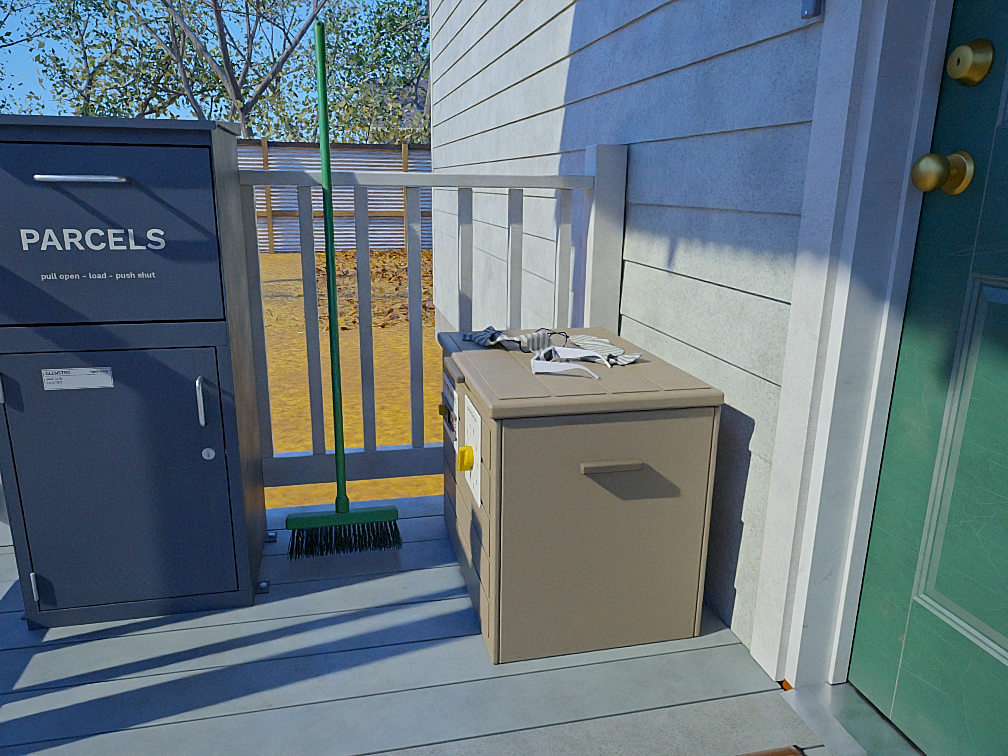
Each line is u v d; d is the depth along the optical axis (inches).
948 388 43.33
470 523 61.31
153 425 56.93
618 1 77.51
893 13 41.31
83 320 53.86
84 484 56.90
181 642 57.67
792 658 52.87
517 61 119.33
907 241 44.88
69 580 58.56
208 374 56.89
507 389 52.97
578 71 90.89
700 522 56.32
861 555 50.53
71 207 51.79
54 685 52.59
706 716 50.37
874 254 45.08
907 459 46.73
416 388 78.72
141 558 59.42
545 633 55.71
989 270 40.26
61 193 51.43
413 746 47.46
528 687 53.03
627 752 47.08
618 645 57.56
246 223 70.58
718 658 56.59
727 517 60.63
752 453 56.54
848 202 44.91
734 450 59.05
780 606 52.70
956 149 41.98
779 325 52.16
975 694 42.48
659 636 58.25
